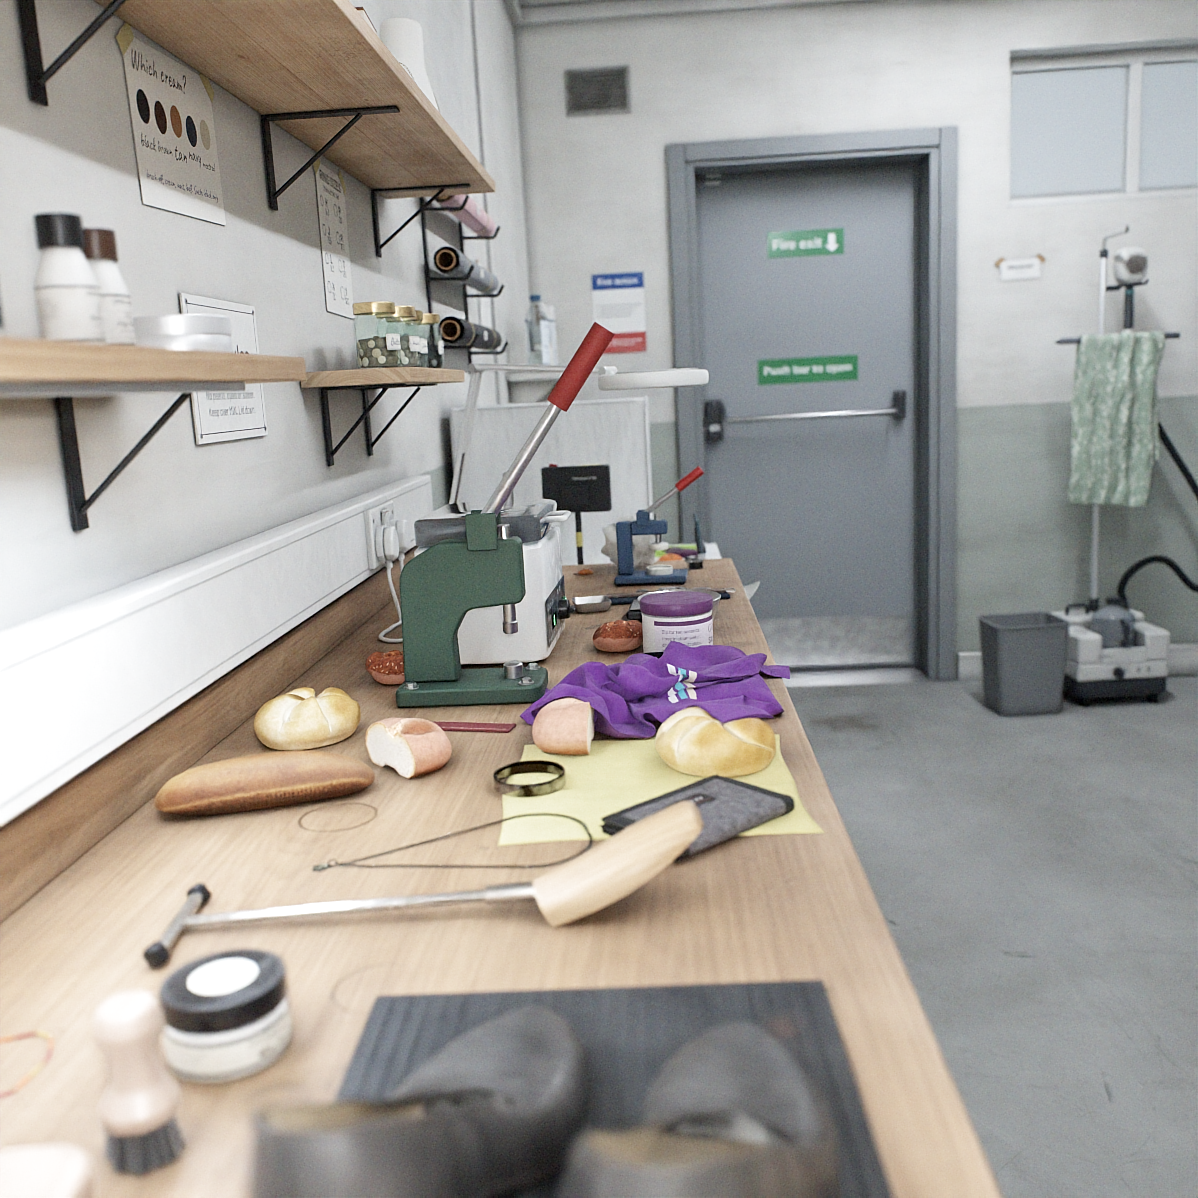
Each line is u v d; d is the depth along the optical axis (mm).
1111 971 2336
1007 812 3193
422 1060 572
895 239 4471
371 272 1924
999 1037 2128
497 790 959
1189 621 4492
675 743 966
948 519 4444
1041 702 4052
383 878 803
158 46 1115
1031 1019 2181
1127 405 4001
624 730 1087
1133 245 4241
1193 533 4427
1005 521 4454
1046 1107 1921
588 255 4342
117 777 930
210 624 1075
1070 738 3790
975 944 2474
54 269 690
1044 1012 2202
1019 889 2722
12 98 854
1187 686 4313
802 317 4544
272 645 1309
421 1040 592
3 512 820
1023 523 4452
